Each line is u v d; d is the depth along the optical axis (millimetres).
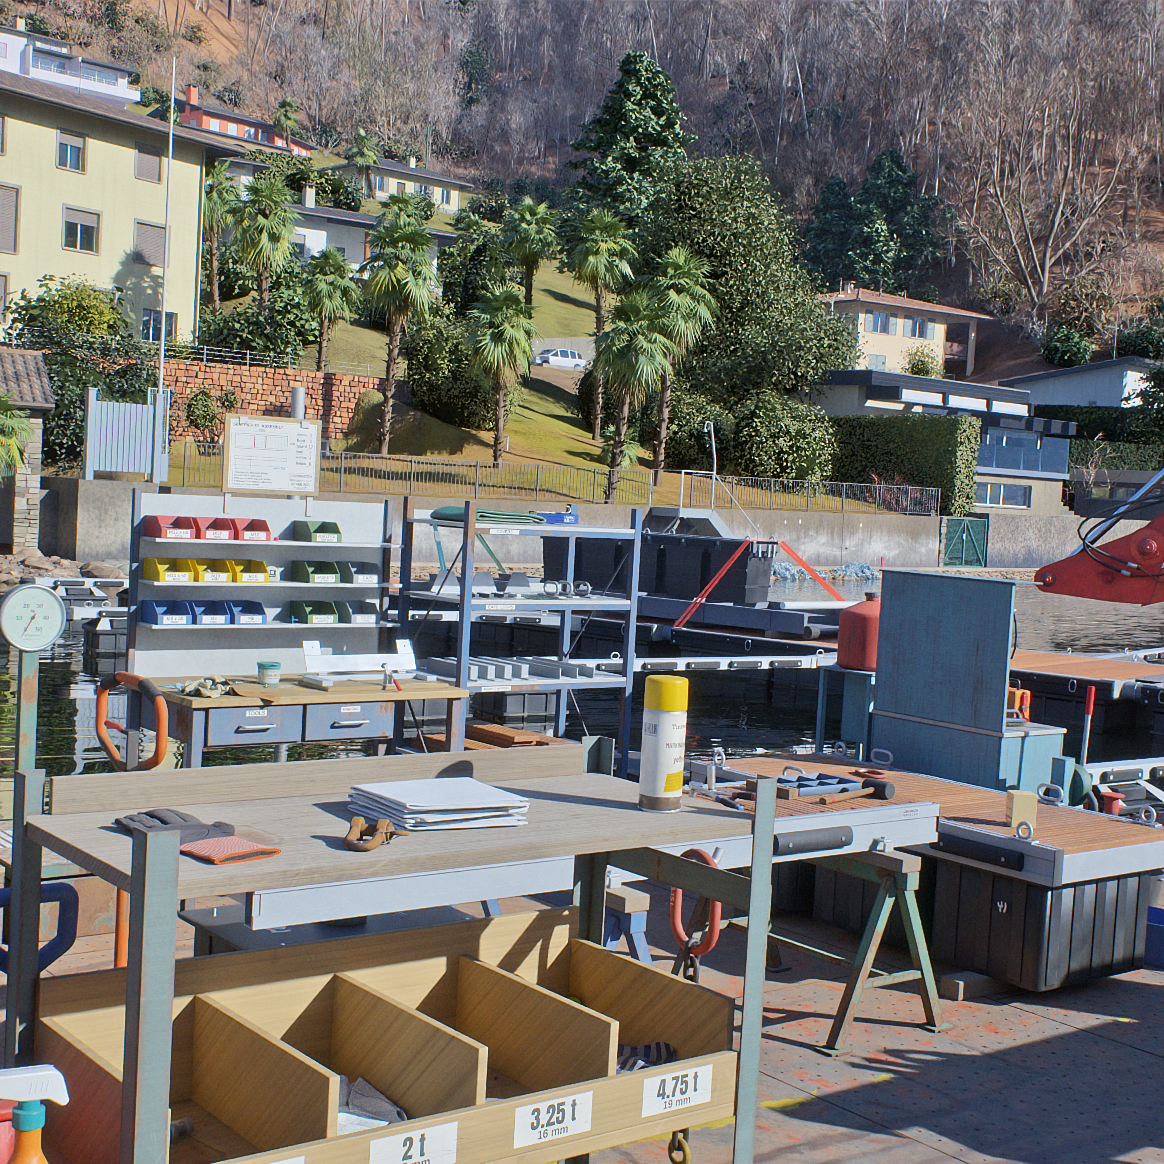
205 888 1944
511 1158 2251
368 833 2170
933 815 5828
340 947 2523
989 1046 5617
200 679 6812
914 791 6935
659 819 2443
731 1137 4694
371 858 2091
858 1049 5510
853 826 5592
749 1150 2521
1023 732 7345
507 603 7670
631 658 8143
